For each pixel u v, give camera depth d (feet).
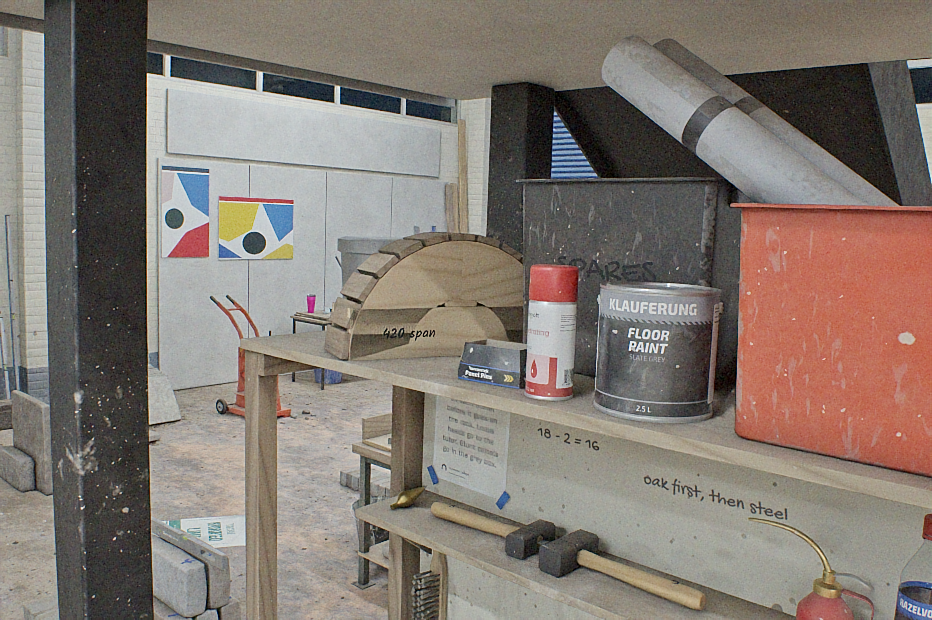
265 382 4.797
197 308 27.204
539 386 3.404
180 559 10.534
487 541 4.964
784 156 2.772
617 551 4.797
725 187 3.508
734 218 3.615
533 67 6.249
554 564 4.482
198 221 26.870
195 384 27.426
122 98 4.259
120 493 4.471
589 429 3.132
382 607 12.324
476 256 4.437
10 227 22.516
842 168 2.926
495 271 4.501
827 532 3.944
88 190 4.174
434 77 6.839
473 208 36.772
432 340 4.376
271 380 4.828
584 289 3.935
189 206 26.564
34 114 22.183
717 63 5.800
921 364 2.421
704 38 5.060
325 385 28.716
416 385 3.780
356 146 31.721
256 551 4.882
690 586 4.404
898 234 2.434
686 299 3.016
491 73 6.566
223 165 27.401
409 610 5.960
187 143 26.291
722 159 2.897
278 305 29.707
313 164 30.240
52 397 4.473
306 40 5.540
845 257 2.549
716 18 4.564
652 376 3.053
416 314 4.316
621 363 3.115
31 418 16.709
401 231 34.053
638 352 3.066
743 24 4.666
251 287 28.748
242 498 16.882
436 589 5.766
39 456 16.524
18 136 22.221
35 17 4.989
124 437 4.460
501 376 3.645
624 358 3.104
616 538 4.797
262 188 28.676
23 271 22.480
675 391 3.052
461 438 5.613
